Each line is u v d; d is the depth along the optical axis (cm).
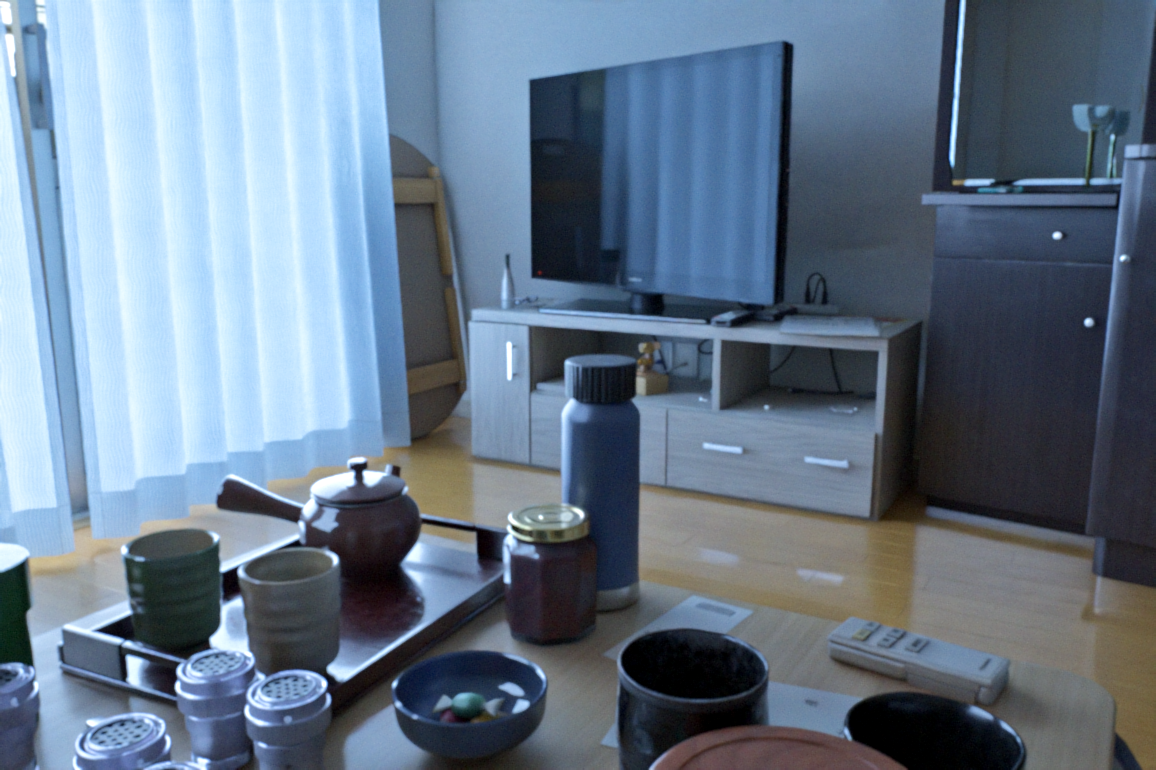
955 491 226.3
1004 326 214.1
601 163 262.4
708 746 46.3
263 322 242.8
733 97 224.4
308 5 239.6
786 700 67.7
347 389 268.8
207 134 224.1
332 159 256.3
